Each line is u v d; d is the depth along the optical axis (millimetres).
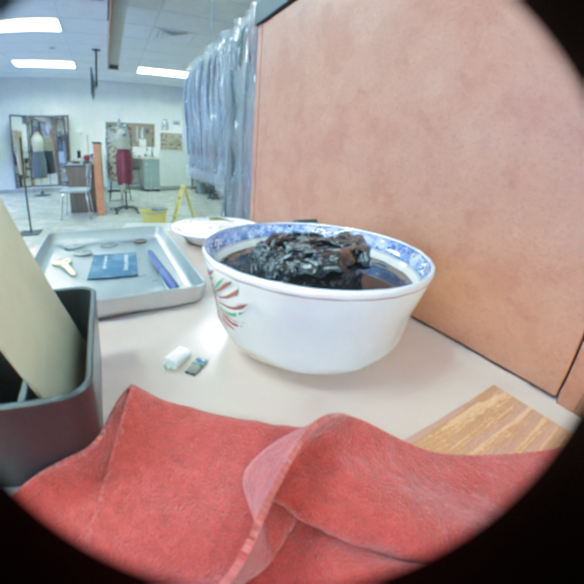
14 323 119
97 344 171
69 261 373
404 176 285
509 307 210
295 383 202
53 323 160
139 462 130
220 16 3614
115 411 142
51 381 128
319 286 196
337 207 375
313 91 396
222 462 138
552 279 182
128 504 114
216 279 194
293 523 112
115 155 5552
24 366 111
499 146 206
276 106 484
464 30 214
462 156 233
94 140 7623
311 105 403
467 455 144
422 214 272
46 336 144
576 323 169
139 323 261
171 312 283
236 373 209
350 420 136
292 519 112
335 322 164
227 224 498
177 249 401
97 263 375
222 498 121
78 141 7461
